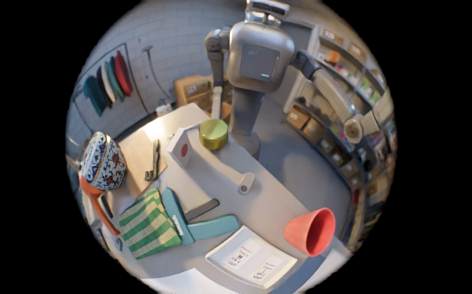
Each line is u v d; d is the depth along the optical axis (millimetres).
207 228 146
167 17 449
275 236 151
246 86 507
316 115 1247
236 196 215
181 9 431
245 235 155
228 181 236
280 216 184
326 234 80
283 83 1940
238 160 275
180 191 205
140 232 101
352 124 193
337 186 1029
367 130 118
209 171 247
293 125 1672
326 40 394
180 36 930
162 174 222
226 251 127
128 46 415
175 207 161
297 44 1080
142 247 73
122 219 100
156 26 486
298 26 721
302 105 1358
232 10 835
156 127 321
